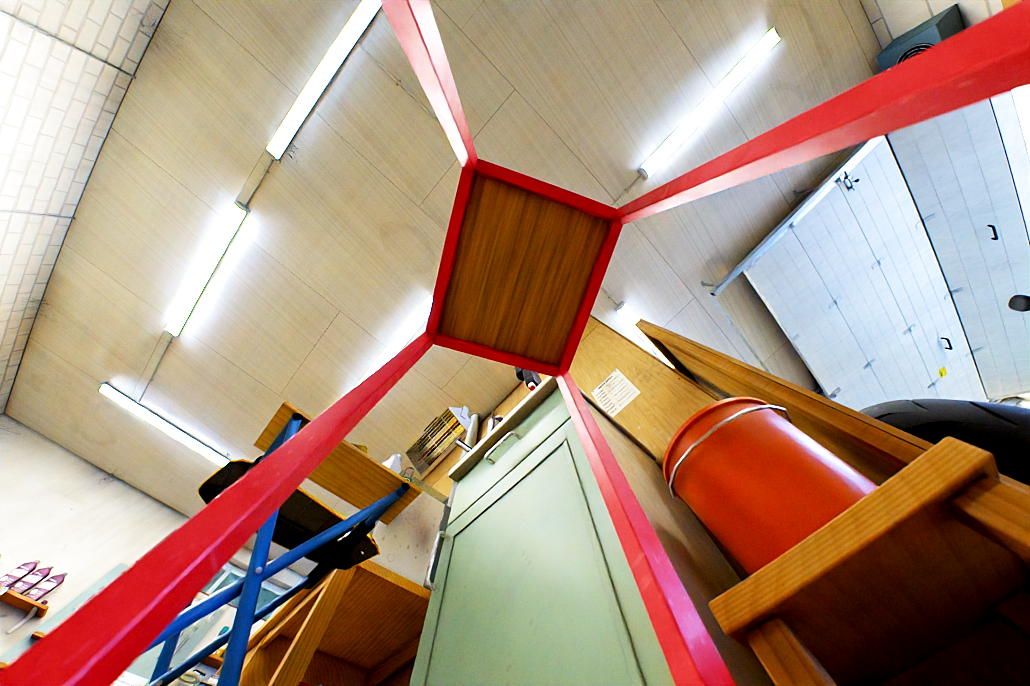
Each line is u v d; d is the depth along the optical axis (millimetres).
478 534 579
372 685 1120
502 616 384
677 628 190
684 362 1039
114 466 2681
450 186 2095
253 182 1996
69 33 1407
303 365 2459
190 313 2258
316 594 929
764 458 323
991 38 111
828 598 207
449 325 692
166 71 1746
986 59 111
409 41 230
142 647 121
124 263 2102
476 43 1824
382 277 2270
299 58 1784
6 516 2067
